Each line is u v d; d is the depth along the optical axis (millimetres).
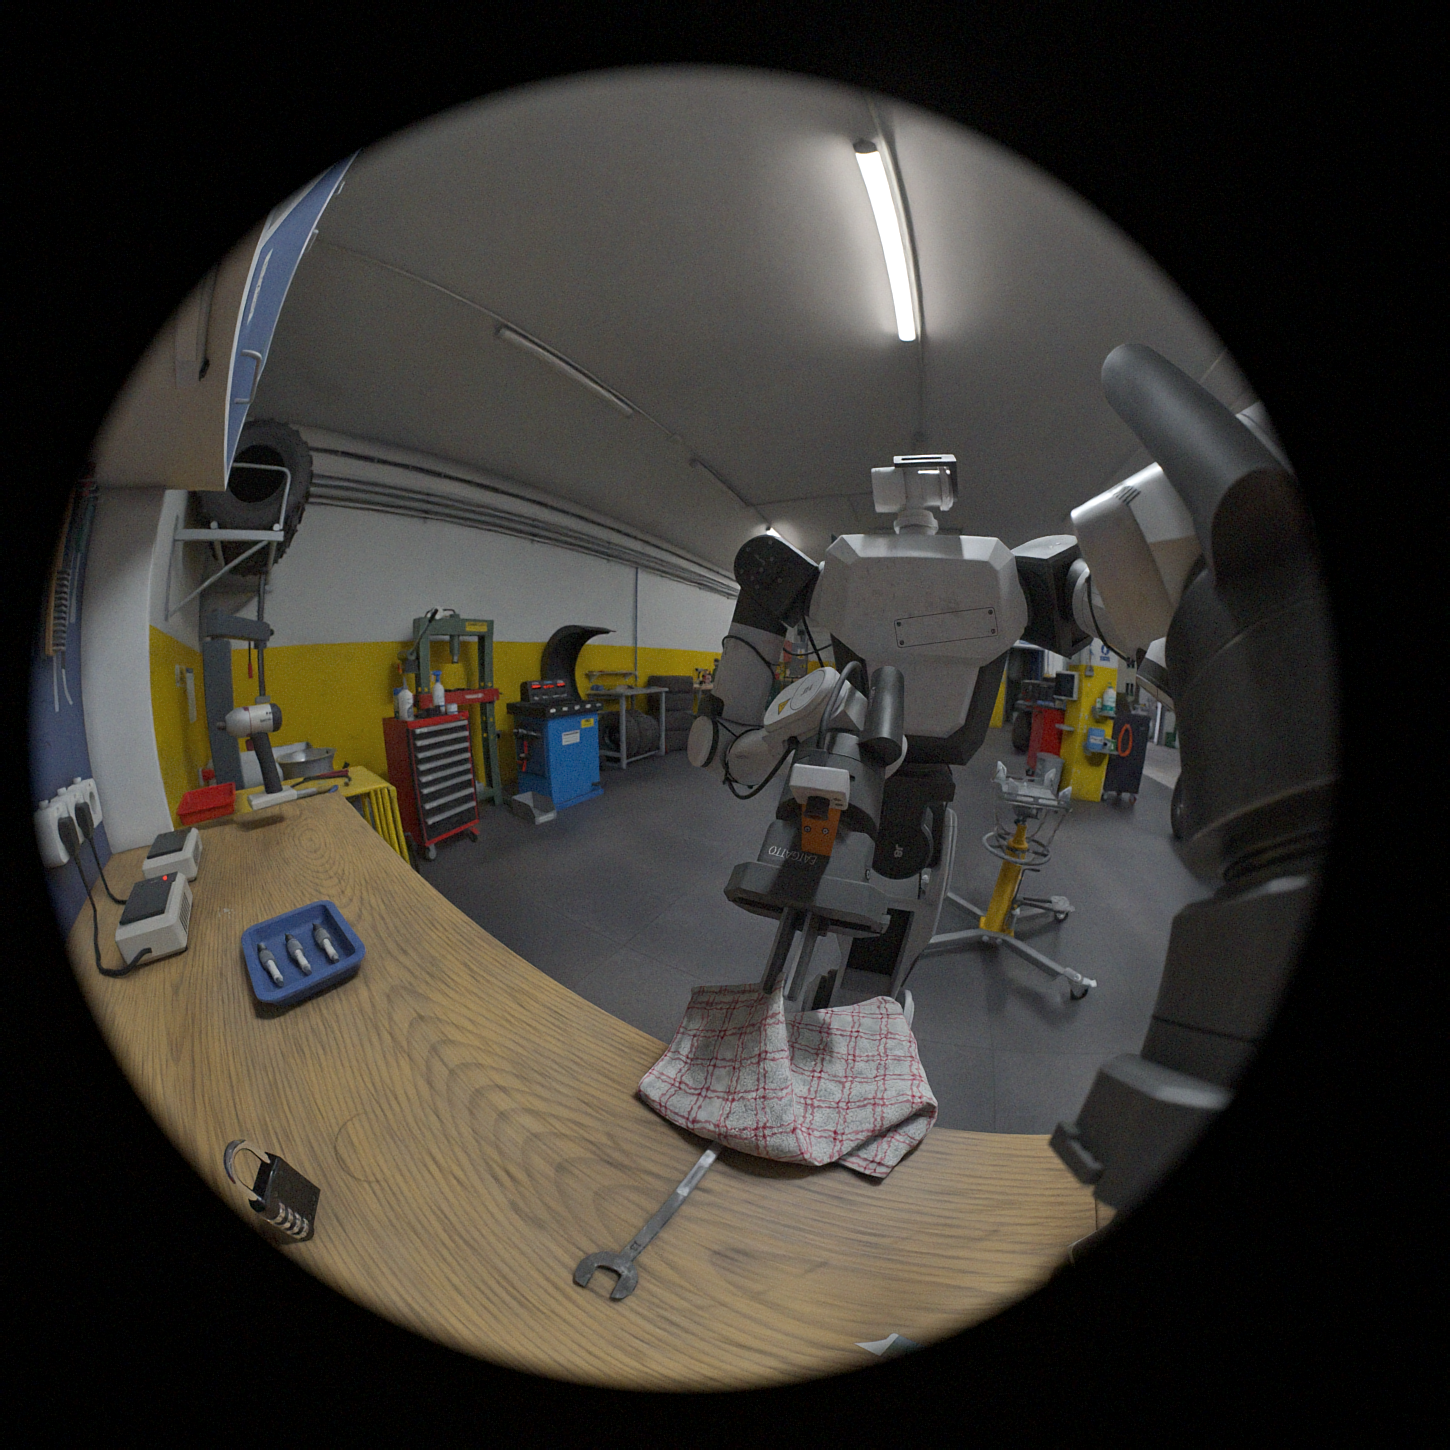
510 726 3825
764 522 4898
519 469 3182
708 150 412
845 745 308
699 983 1372
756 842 2689
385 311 935
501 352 1561
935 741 438
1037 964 1066
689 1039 243
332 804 664
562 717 3203
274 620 1766
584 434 2699
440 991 271
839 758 300
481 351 1507
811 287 1136
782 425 2551
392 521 2438
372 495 2159
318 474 1747
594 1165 143
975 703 405
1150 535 62
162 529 463
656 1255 86
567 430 2607
